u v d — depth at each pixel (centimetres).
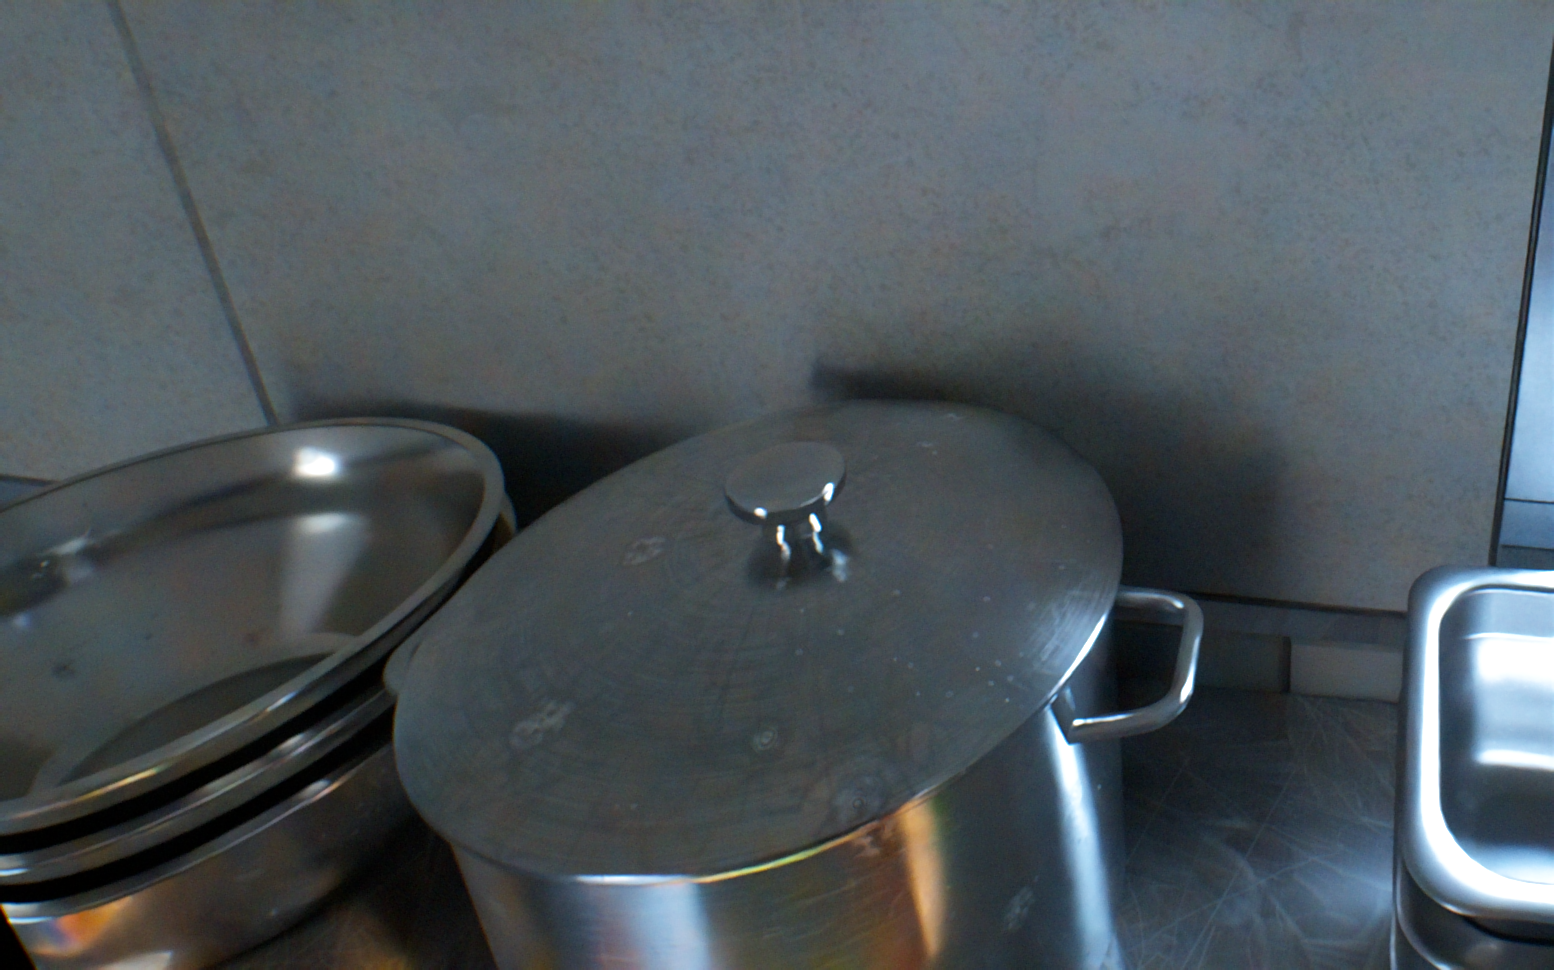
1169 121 48.4
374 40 49.6
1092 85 48.0
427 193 52.5
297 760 40.4
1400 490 54.9
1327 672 59.8
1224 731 57.8
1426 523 55.6
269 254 54.4
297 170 52.5
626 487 42.9
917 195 50.6
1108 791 43.8
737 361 54.9
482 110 50.6
